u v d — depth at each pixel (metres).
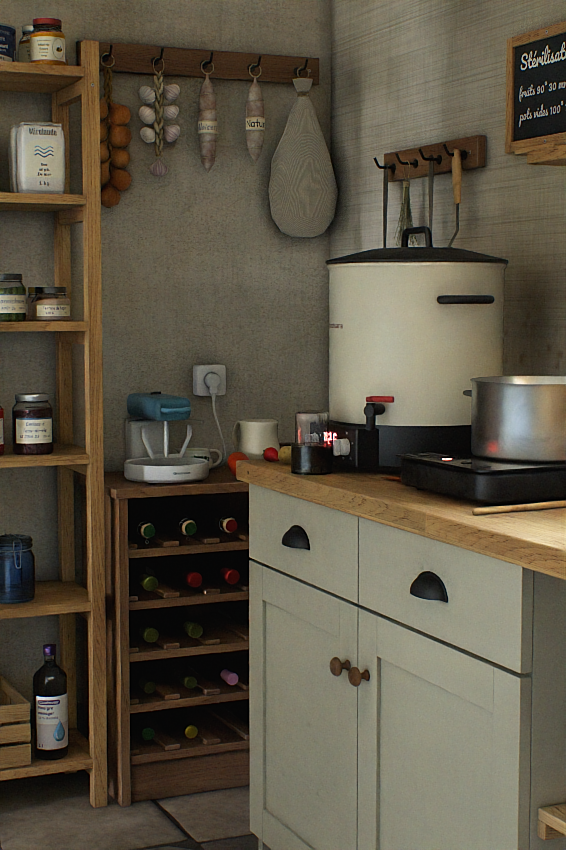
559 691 2.053
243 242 3.752
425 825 2.309
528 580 2.015
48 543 3.604
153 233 3.650
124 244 3.621
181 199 3.673
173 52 3.607
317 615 2.643
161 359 3.686
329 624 2.597
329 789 2.641
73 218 3.386
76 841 3.183
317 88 3.803
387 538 2.377
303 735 2.740
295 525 2.714
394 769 2.401
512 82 2.990
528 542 1.949
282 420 3.839
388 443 2.665
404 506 2.275
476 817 2.162
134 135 3.609
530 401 2.329
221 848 3.144
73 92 3.347
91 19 3.541
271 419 3.611
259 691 2.915
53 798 3.457
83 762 3.371
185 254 3.690
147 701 3.420
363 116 3.650
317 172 3.707
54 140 3.256
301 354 3.846
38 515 3.587
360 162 3.675
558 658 2.047
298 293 3.828
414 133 3.411
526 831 2.049
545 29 2.869
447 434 2.657
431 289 2.626
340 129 3.773
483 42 3.117
